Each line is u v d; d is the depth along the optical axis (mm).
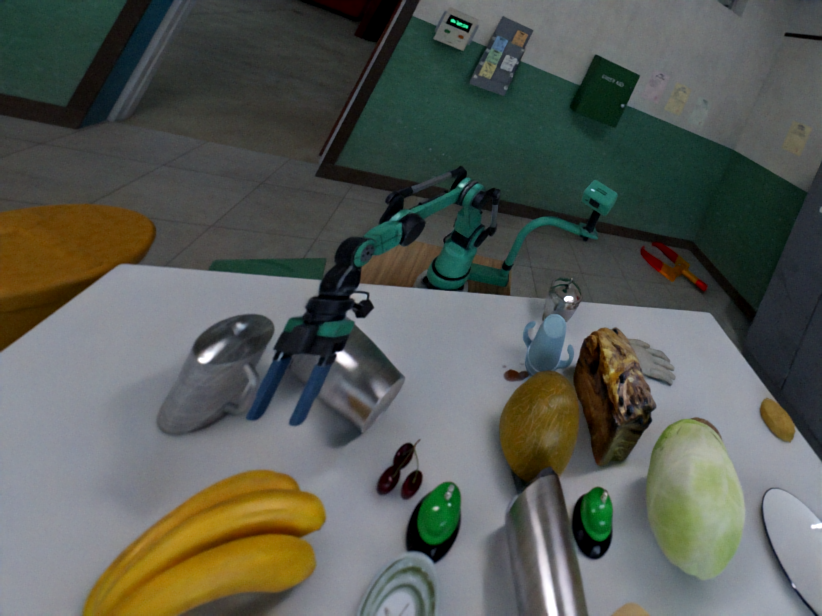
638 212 3243
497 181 2620
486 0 2402
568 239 2735
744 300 2903
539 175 2760
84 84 1665
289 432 508
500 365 748
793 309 2179
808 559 654
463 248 916
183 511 370
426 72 2305
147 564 329
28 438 407
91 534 369
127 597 314
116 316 544
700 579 525
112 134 1746
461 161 2485
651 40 3030
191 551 345
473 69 2429
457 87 2401
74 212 973
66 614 327
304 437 510
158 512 399
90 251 902
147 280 607
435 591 421
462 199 801
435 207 720
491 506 530
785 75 3529
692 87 3306
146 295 586
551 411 605
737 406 936
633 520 593
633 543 564
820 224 2256
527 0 2522
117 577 326
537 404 610
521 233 1003
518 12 2507
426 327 754
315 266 1100
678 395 883
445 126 2405
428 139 2370
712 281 3158
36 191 1340
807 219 2335
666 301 2534
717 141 3549
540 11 2574
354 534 447
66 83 1650
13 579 331
